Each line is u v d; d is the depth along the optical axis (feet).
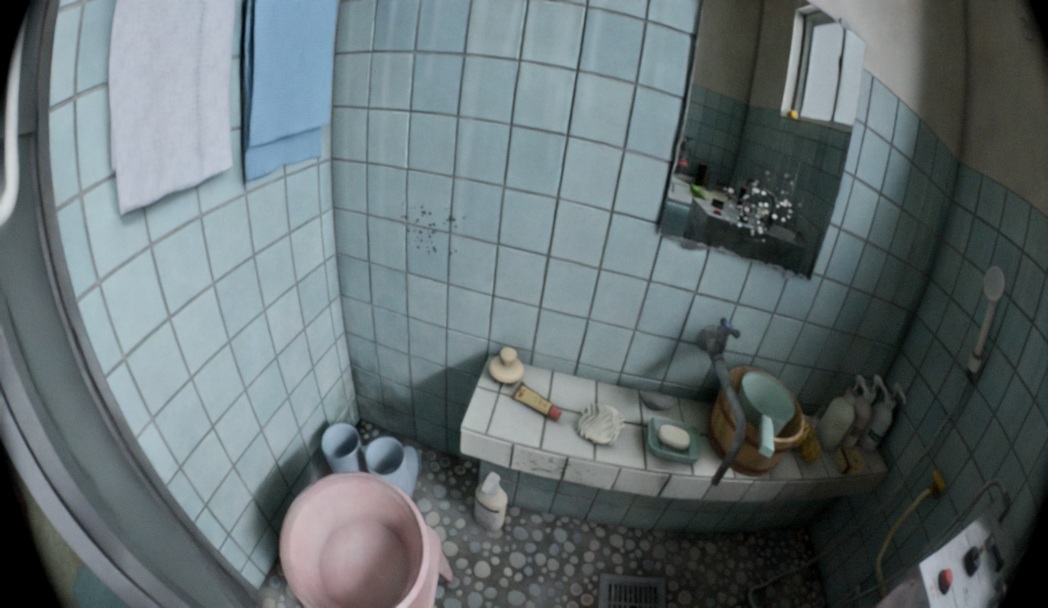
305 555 1.389
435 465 3.187
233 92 1.271
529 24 1.808
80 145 0.400
